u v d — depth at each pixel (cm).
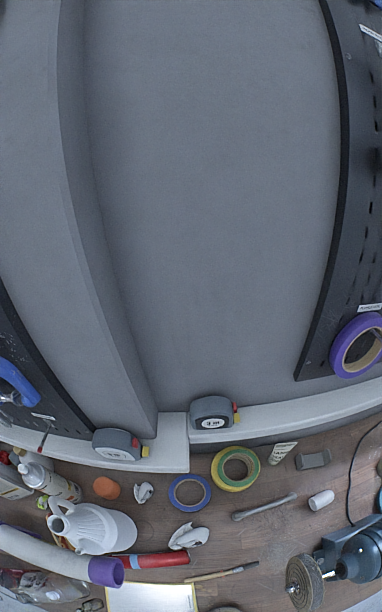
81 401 28.6
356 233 19.5
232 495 44.1
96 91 13.1
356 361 29.8
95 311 19.4
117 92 13.4
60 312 19.4
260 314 27.5
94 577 16.0
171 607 16.3
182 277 24.5
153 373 33.7
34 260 16.3
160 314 27.2
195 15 8.4
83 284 17.8
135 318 27.6
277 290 25.5
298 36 8.9
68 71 9.4
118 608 14.1
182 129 16.0
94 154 16.8
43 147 11.2
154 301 26.2
